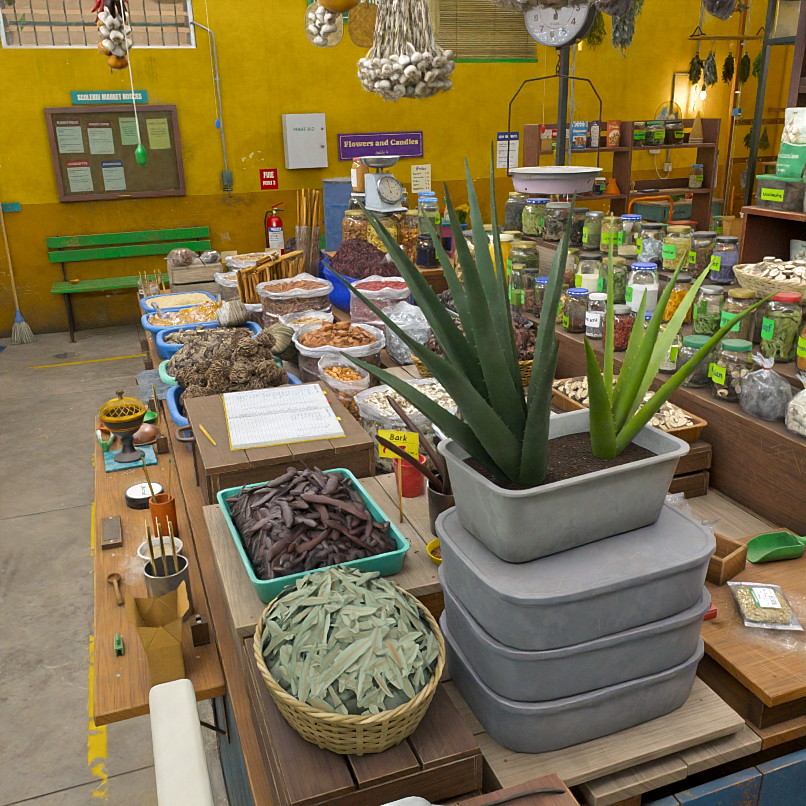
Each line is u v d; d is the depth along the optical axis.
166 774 0.561
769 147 8.321
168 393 2.578
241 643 1.381
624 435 1.217
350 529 1.493
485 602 1.110
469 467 1.134
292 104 7.066
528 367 2.376
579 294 2.439
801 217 3.084
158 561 1.687
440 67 2.650
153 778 2.246
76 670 2.695
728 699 1.324
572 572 1.107
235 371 2.421
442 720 1.129
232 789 1.912
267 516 1.532
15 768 2.293
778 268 1.979
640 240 2.481
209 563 1.845
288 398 2.155
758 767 1.281
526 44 4.613
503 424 1.066
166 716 0.615
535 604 1.052
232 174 7.084
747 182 5.767
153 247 7.008
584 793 1.173
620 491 1.150
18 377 5.802
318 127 7.060
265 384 2.462
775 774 1.279
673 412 1.857
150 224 6.985
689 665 1.207
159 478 2.334
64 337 6.840
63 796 2.194
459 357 1.056
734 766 1.645
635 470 1.144
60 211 6.710
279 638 1.115
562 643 1.093
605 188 5.314
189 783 0.553
